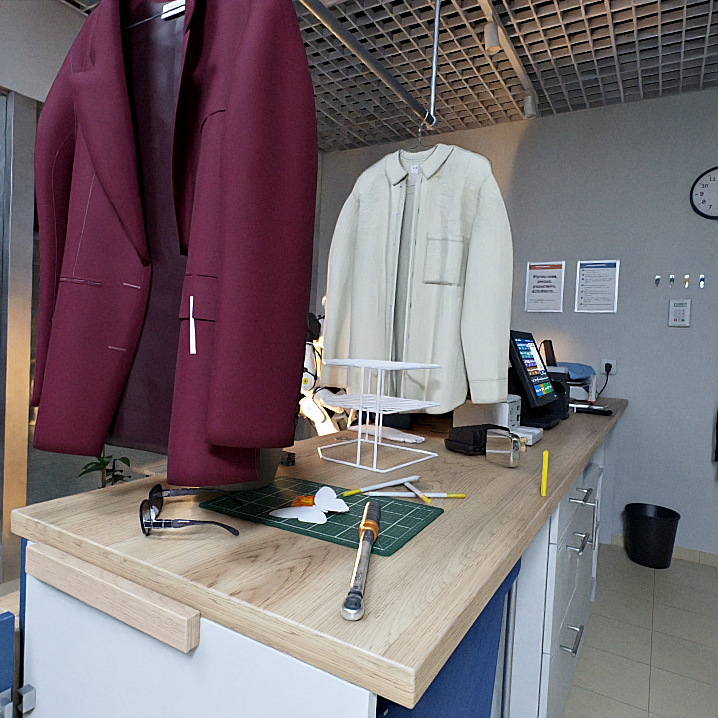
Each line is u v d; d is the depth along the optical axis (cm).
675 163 309.2
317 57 292.7
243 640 57.2
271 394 64.3
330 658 51.3
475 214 144.2
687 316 304.3
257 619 56.1
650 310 316.2
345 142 412.9
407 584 63.3
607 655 207.4
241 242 60.6
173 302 78.5
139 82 80.6
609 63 280.5
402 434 157.8
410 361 147.1
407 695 47.1
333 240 163.3
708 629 230.8
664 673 197.5
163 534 75.0
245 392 61.8
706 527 302.3
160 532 75.7
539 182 348.8
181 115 70.3
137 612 63.0
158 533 75.3
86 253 78.2
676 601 255.4
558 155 342.6
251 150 59.8
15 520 81.4
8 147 234.7
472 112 348.9
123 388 81.5
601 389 330.2
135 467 285.0
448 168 143.9
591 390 268.5
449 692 90.9
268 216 62.2
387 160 153.7
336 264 161.7
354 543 74.5
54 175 80.9
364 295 155.1
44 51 242.4
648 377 316.9
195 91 71.1
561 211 341.8
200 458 62.4
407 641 51.3
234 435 61.4
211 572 63.9
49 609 76.6
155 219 80.0
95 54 76.0
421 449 142.9
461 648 84.8
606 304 327.7
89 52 80.1
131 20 81.3
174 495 86.5
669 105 310.6
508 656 120.0
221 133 64.6
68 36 251.4
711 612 246.2
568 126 339.4
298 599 58.4
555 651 137.2
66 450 77.2
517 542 79.6
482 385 139.0
